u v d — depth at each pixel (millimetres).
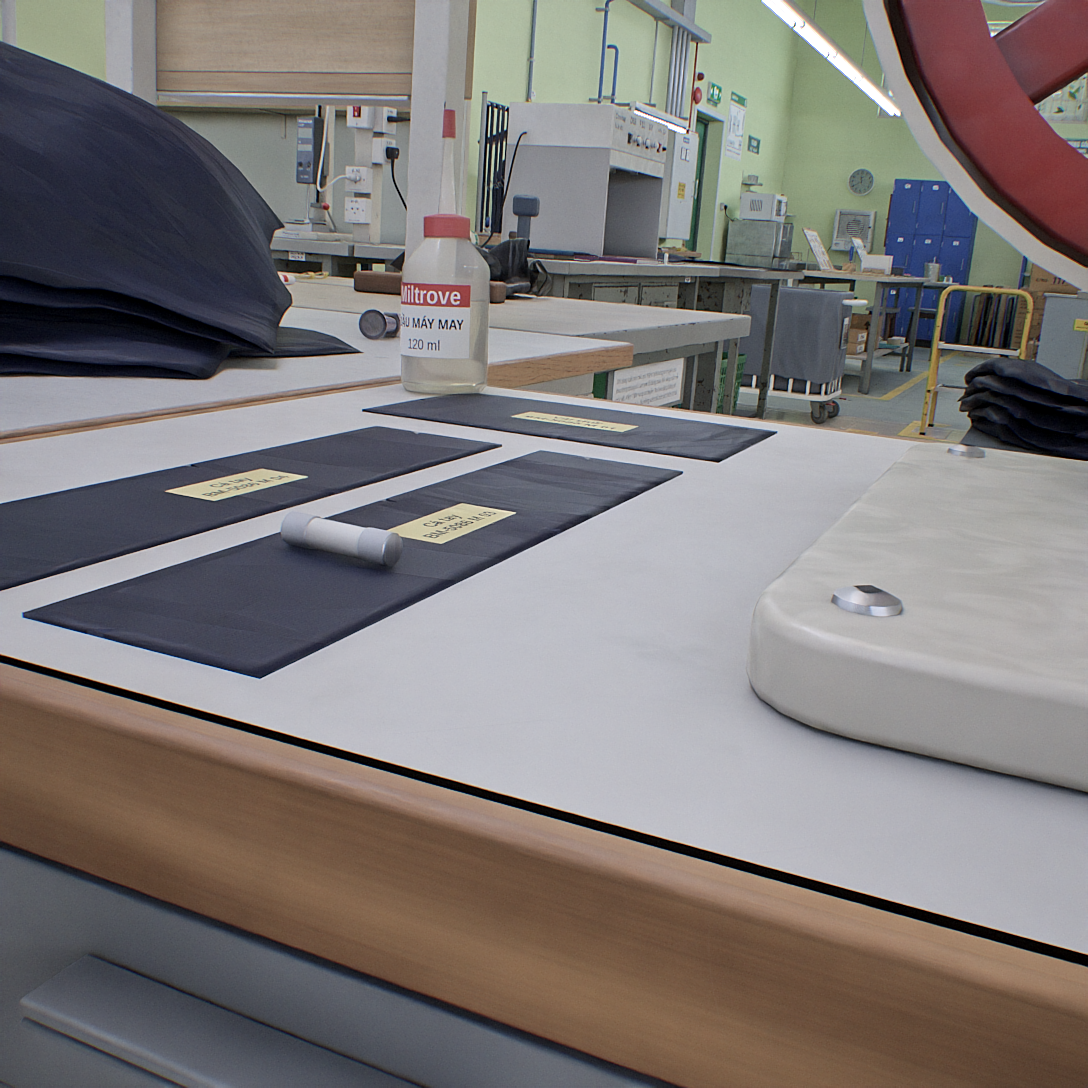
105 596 294
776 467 558
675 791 216
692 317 1791
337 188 4097
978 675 229
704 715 252
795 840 201
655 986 191
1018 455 503
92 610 283
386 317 1070
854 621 252
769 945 181
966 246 12655
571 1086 212
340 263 3872
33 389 629
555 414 665
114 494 402
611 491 465
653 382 1693
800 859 194
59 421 541
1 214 680
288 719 235
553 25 7569
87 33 4172
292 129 4125
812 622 249
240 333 771
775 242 11611
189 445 507
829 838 202
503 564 358
